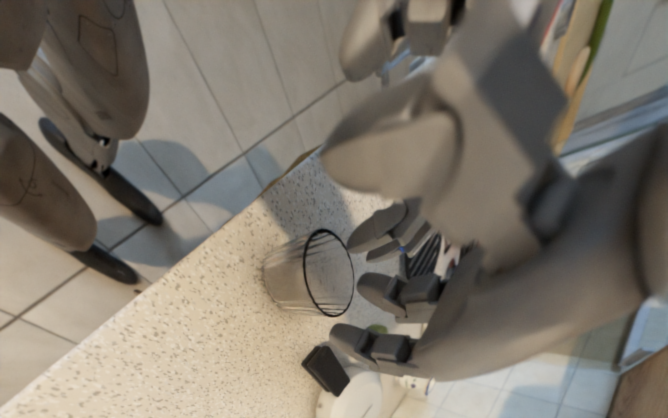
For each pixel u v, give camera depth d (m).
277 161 0.735
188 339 0.168
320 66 0.718
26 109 0.398
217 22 0.522
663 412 0.318
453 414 0.599
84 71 0.218
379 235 0.132
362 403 0.335
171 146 0.546
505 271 0.065
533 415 0.508
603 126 1.234
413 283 0.131
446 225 0.061
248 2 0.546
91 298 0.548
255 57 0.595
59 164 0.444
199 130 0.571
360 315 0.330
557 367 0.543
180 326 0.160
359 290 0.151
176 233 0.618
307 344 0.269
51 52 0.221
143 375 0.155
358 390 0.309
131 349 0.145
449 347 0.082
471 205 0.054
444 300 0.098
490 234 0.058
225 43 0.545
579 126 1.282
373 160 0.056
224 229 0.157
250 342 0.209
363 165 0.058
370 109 0.052
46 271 0.483
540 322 0.060
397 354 0.119
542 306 0.056
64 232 0.226
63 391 0.129
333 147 0.059
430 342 0.091
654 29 0.972
